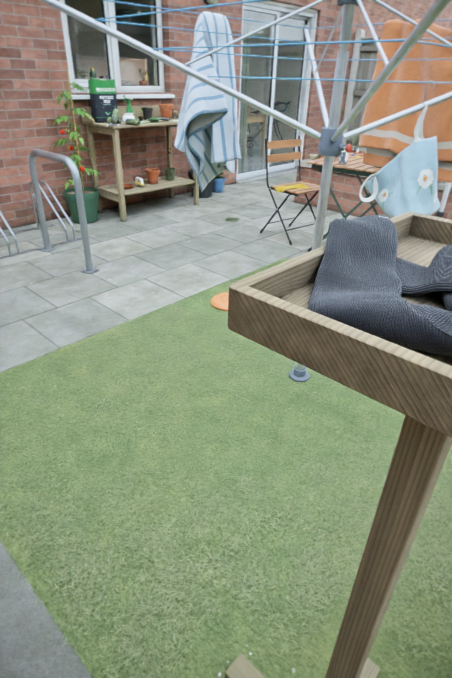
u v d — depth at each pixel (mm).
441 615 1210
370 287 395
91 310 2724
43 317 2633
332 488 1583
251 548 1369
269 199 5308
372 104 2126
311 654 1125
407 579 1298
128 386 2065
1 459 1665
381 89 2083
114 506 1496
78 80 4165
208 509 1490
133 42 1470
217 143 2015
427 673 1094
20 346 2348
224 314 2720
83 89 3813
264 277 365
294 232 4196
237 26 5135
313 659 1115
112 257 3515
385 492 508
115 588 1257
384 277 408
